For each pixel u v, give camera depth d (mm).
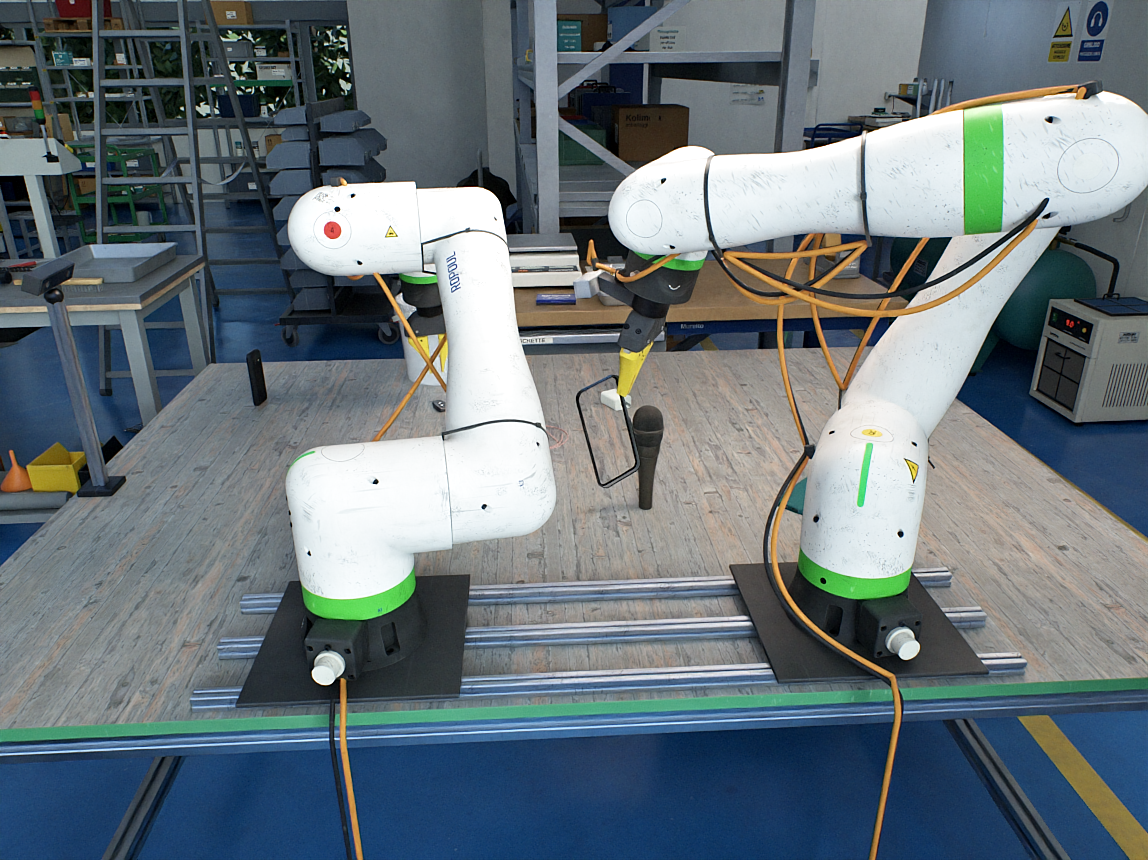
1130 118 767
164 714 980
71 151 5977
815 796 1916
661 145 4414
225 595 1200
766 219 922
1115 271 3991
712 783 1953
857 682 1019
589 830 1837
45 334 5326
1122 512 3105
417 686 980
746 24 10198
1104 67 4265
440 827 1847
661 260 1071
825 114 10671
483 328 1082
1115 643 1083
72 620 1149
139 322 2580
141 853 1793
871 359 1133
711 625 1092
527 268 2558
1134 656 1059
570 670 1044
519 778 1972
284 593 1157
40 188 5890
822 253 945
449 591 1157
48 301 1361
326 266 1157
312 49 11854
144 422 2688
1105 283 4316
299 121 4489
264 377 2045
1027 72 4889
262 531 1365
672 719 1030
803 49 2777
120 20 9171
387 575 986
